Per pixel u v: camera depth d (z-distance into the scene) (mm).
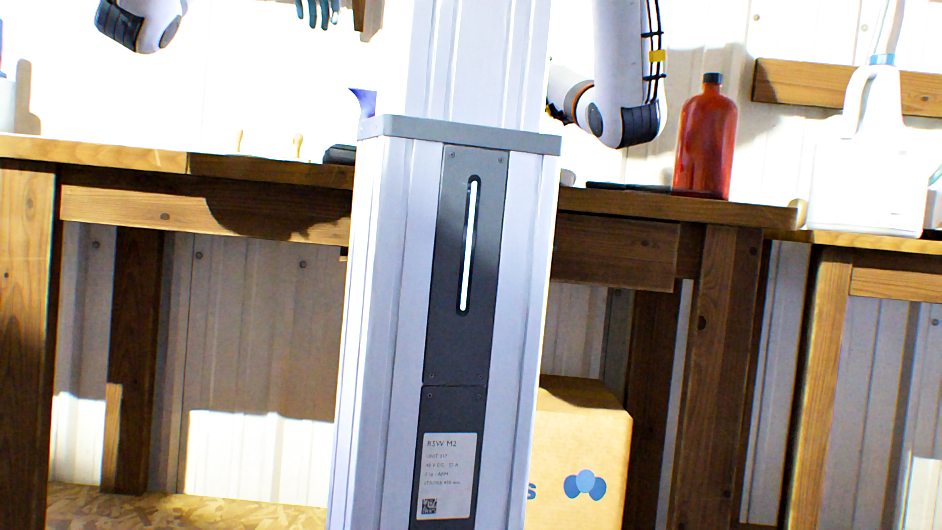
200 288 1750
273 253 1743
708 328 1240
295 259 1739
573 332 1743
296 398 1763
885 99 1328
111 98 1727
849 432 1747
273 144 1728
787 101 1662
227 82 1717
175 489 1779
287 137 1716
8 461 1271
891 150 1279
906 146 1284
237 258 1745
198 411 1768
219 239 1739
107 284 1750
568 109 1219
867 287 1299
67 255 1738
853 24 1673
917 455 1748
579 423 1325
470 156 667
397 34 681
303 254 1742
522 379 702
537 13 691
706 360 1243
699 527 1260
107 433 1702
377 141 670
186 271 1738
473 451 692
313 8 1347
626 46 1011
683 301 1735
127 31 961
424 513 683
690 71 1703
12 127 1622
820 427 1310
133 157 1215
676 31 1698
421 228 660
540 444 1327
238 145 1602
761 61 1657
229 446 1772
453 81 673
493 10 678
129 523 1571
